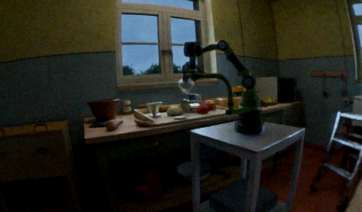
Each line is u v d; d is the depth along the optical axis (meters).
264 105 1.709
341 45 1.820
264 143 0.798
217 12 2.241
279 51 2.834
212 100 1.944
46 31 1.393
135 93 1.861
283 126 1.058
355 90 1.731
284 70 2.807
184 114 1.425
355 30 1.632
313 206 1.178
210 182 1.614
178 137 1.246
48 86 1.466
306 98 2.493
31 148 1.079
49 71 1.457
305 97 2.508
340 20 1.733
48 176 1.144
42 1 1.320
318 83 2.271
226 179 1.637
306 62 2.407
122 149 1.081
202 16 2.294
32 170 1.083
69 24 1.490
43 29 1.376
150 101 1.940
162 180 1.464
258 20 2.624
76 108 1.608
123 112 1.696
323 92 2.147
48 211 1.153
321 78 2.213
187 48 0.849
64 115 1.559
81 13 1.528
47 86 1.461
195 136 1.111
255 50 2.612
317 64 2.239
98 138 0.959
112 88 1.752
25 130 1.134
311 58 2.315
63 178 1.574
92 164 1.709
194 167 1.150
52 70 1.470
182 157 2.172
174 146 1.238
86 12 1.549
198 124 1.242
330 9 1.824
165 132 1.141
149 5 1.966
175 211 1.461
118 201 1.352
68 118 1.578
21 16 1.241
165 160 2.074
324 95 2.200
